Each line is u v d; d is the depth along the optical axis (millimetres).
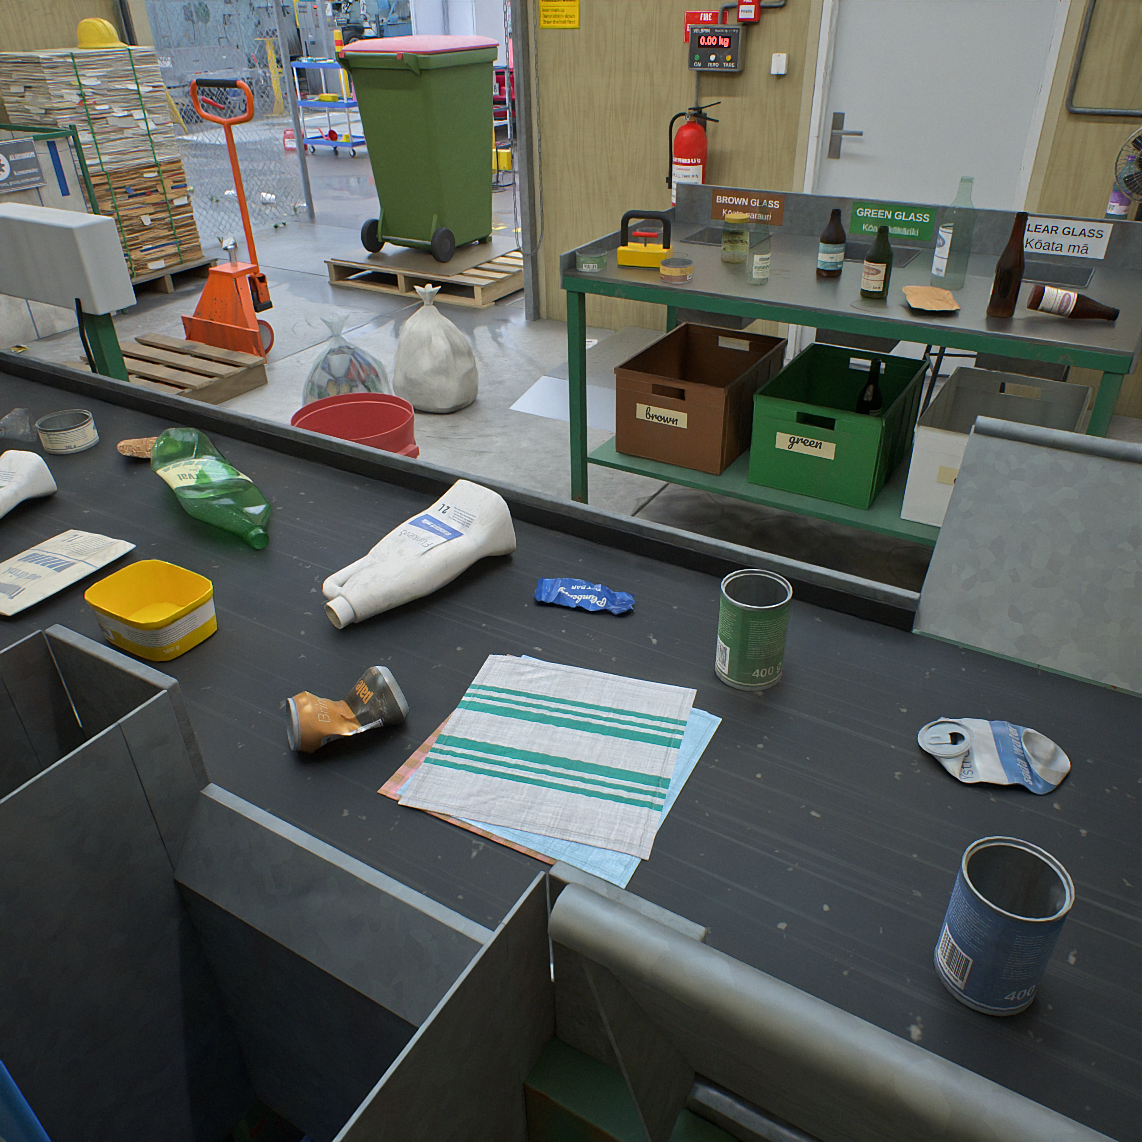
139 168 5347
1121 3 3224
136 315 5266
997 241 2603
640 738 945
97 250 1774
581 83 4351
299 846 788
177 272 6031
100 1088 832
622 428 2918
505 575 1218
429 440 3751
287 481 1461
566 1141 695
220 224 6719
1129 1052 667
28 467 1377
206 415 1615
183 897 860
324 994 792
